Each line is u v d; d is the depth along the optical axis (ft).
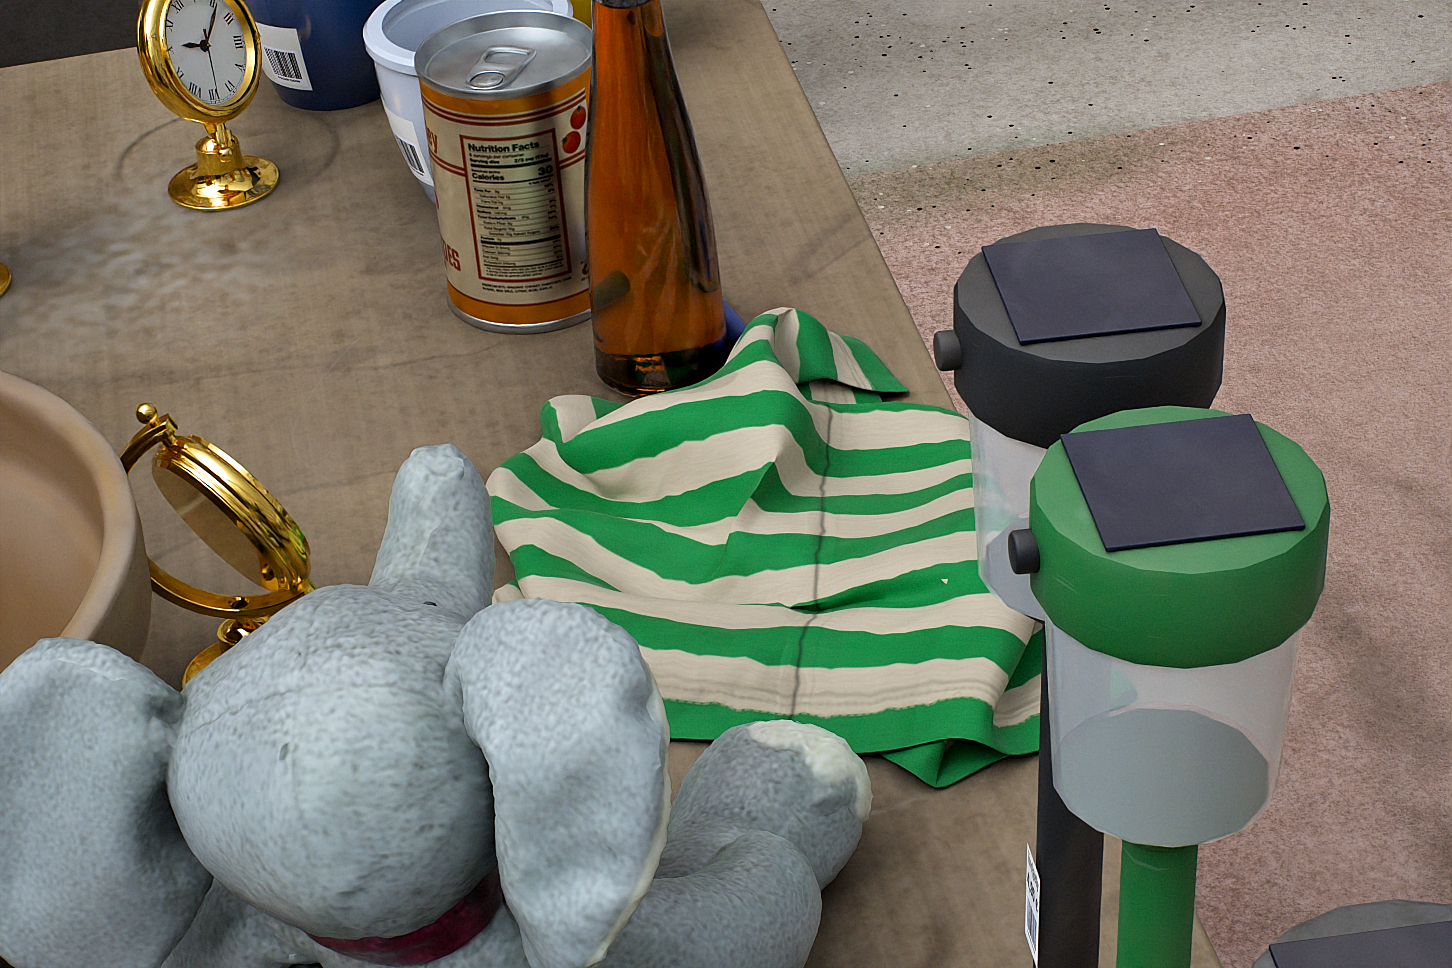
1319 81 10.976
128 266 4.785
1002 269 2.472
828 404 4.178
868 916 3.507
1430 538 8.809
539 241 4.470
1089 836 2.721
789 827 3.455
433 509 3.157
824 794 3.472
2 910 3.012
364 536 4.168
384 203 4.880
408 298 4.647
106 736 2.940
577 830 2.817
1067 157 10.681
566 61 4.443
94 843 2.966
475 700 2.826
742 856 3.238
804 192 4.808
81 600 3.600
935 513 3.963
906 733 3.699
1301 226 10.206
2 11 9.507
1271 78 11.019
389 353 4.528
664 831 2.823
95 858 2.972
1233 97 10.930
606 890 2.817
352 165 4.986
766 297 4.573
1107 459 2.255
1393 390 9.411
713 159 4.912
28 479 3.725
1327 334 9.683
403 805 2.859
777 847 3.272
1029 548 2.235
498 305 4.527
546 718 2.802
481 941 3.009
